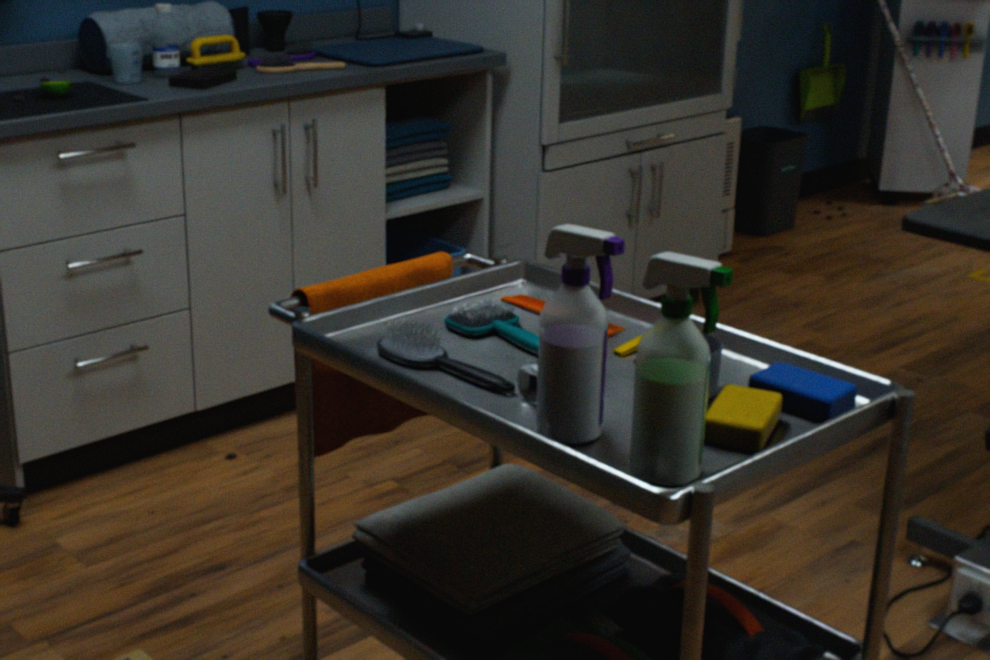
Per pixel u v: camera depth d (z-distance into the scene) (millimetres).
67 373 3082
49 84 2979
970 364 3947
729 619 1659
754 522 3051
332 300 1847
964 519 3070
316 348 1679
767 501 3145
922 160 5477
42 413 3067
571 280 1419
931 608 2722
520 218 3827
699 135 4135
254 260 3343
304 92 3274
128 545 2936
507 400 1568
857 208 5525
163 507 3098
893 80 5395
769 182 5060
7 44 3286
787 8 5292
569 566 1779
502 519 1817
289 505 3111
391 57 3490
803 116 5452
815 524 3044
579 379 1432
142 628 2636
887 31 5585
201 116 3139
